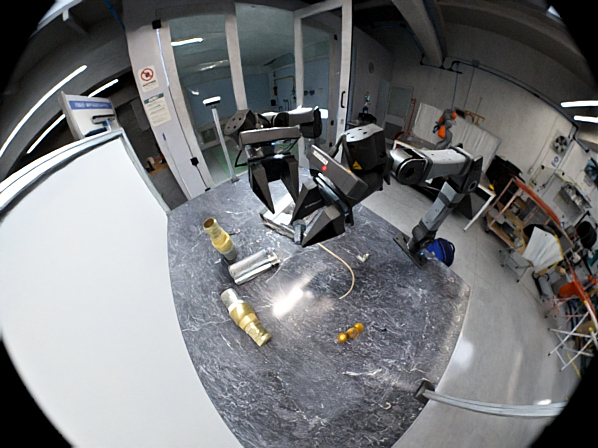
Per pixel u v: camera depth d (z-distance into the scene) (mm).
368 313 378
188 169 1623
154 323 228
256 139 235
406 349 274
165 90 880
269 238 603
